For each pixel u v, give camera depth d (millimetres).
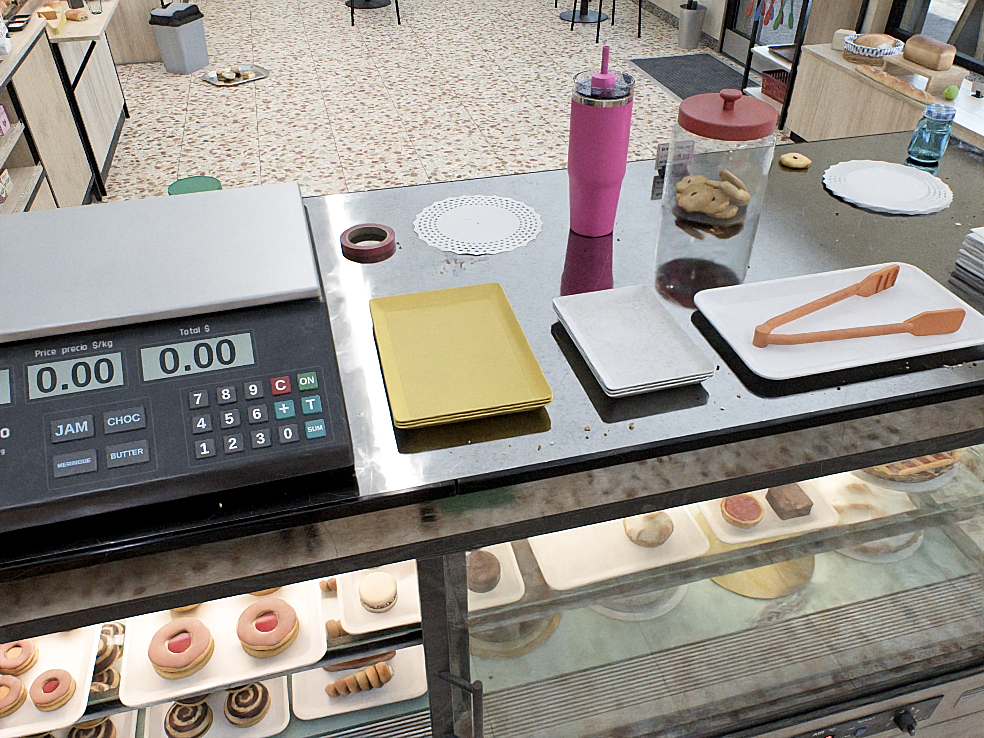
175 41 5641
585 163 1080
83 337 734
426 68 5910
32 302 735
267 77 5746
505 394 849
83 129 3944
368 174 4381
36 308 727
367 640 1181
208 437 722
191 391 733
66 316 717
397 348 916
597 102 1025
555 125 4972
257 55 6182
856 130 4131
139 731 1283
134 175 4376
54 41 3685
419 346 919
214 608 1219
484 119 5058
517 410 828
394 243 1135
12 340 705
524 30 6751
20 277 771
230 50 6292
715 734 1289
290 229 850
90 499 694
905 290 1030
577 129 1063
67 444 702
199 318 758
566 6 7419
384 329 944
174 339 746
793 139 4747
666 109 5200
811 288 1030
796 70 4697
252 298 745
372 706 1302
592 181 1092
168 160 4542
